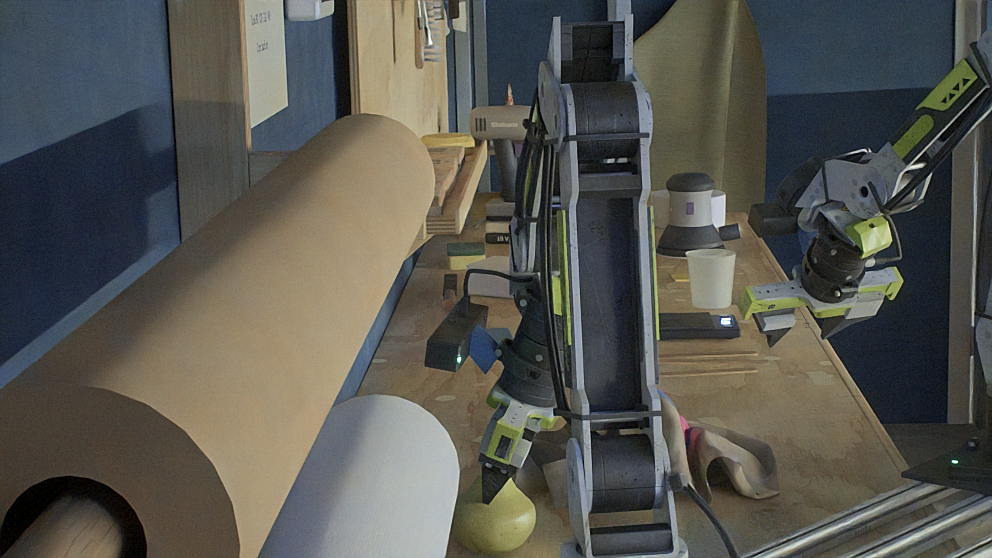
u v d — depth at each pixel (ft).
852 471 6.266
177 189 4.195
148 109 3.921
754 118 17.224
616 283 4.551
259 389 1.843
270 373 1.910
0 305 2.883
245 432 1.728
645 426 4.456
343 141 3.442
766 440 6.673
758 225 6.550
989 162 16.784
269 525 1.809
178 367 1.717
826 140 17.451
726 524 5.744
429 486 3.660
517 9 17.331
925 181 6.196
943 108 5.876
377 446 3.684
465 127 14.464
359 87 7.013
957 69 5.817
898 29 17.233
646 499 4.427
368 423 3.843
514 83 17.462
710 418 6.982
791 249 17.658
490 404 5.371
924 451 16.972
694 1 16.895
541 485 6.062
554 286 5.195
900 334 17.773
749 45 17.061
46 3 3.169
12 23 2.973
